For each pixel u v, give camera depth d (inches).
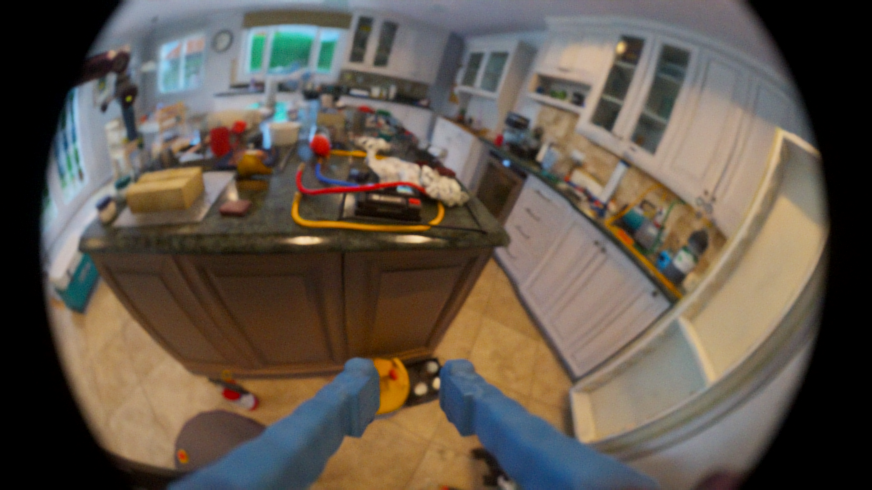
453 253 24.99
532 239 64.14
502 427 2.42
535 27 68.88
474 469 28.17
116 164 42.51
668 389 19.73
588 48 47.02
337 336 28.61
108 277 7.45
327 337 27.95
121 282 9.07
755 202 9.70
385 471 25.33
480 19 81.55
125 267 9.16
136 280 10.43
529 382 45.95
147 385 14.39
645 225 38.66
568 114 71.03
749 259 11.65
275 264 17.59
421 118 143.74
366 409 3.52
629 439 21.21
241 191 17.88
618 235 38.54
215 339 20.39
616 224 45.86
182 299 15.02
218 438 13.87
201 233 12.34
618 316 37.71
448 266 26.42
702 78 18.73
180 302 15.16
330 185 23.08
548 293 56.53
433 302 30.39
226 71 85.22
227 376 26.72
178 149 19.32
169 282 13.34
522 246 68.05
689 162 28.75
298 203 18.38
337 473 22.65
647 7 19.31
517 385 44.87
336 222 17.39
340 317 25.81
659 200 45.04
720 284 16.78
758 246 10.02
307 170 24.60
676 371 19.92
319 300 22.74
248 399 23.75
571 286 49.69
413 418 34.84
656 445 16.34
